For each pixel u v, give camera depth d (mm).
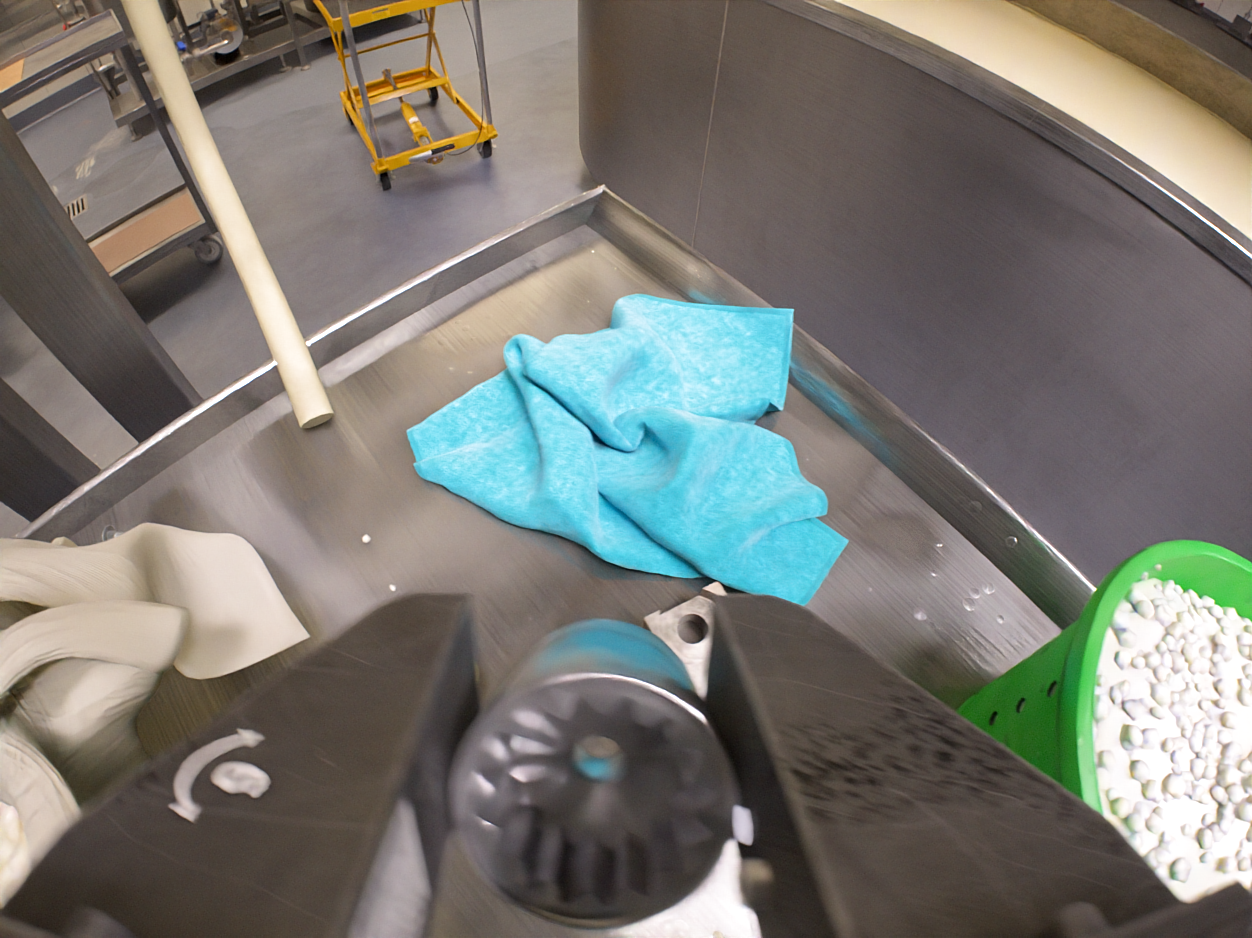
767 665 79
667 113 1293
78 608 182
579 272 492
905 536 378
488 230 1822
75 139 2358
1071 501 1026
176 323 1590
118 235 1611
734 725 80
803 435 416
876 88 885
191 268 1729
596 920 73
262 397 405
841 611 350
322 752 58
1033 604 354
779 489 373
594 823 92
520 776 93
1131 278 728
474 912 255
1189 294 665
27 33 2188
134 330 351
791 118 1056
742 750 75
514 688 80
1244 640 188
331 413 387
